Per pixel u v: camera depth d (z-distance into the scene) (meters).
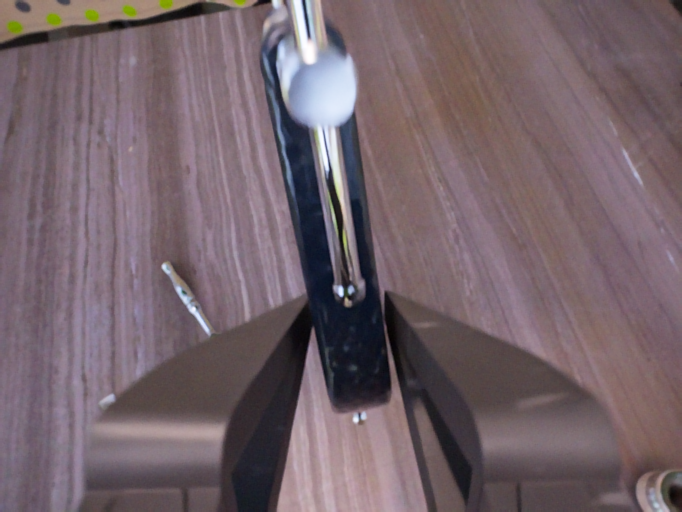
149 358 0.494
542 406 0.072
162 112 0.637
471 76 0.657
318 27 0.064
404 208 0.568
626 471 0.442
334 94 0.063
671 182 0.578
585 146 0.603
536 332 0.500
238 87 0.655
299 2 0.062
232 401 0.075
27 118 0.636
